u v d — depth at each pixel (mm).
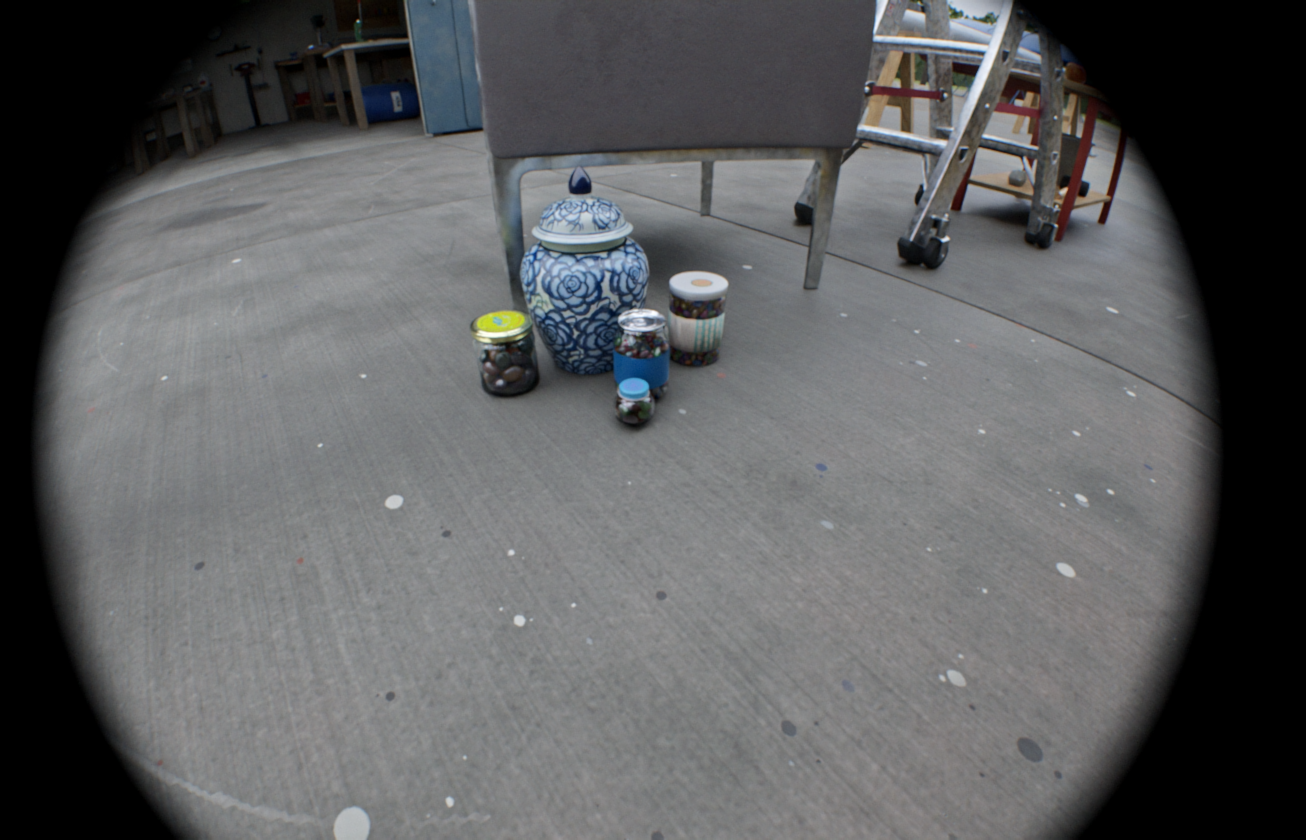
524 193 1939
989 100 1075
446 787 369
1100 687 407
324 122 6164
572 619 488
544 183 2085
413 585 519
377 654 457
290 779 366
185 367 906
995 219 1726
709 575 526
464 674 444
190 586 510
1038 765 362
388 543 564
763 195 1880
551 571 532
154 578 516
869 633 470
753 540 563
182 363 919
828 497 614
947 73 1445
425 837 341
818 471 651
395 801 359
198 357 936
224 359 924
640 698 427
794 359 881
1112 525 563
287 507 608
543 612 494
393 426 739
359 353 921
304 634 471
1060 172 1740
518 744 397
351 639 469
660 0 726
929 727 397
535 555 549
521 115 790
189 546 555
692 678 440
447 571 533
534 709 420
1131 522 565
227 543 560
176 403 804
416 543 564
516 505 609
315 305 1112
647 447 694
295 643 463
